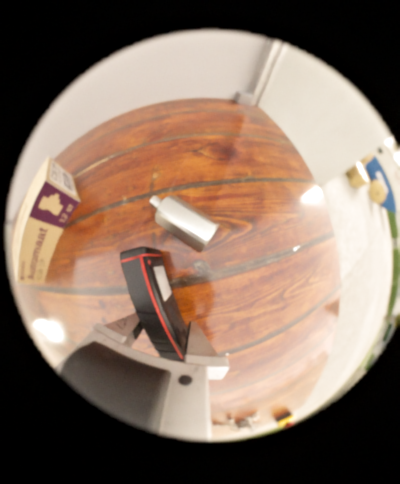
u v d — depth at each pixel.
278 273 0.139
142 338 0.105
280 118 0.359
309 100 0.200
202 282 0.128
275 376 0.104
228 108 0.201
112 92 0.091
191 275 0.128
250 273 0.135
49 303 0.073
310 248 0.151
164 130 0.164
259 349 0.116
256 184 0.158
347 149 0.428
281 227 0.150
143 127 0.163
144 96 0.153
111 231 0.125
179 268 0.128
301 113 0.294
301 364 0.110
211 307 0.124
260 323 0.125
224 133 0.174
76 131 0.124
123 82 0.080
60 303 0.085
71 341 0.068
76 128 0.115
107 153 0.145
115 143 0.151
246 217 0.147
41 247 0.068
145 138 0.157
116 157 0.145
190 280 0.127
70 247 0.110
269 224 0.149
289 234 0.150
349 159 0.540
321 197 0.176
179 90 0.169
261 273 0.136
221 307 0.125
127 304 0.112
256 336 0.120
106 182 0.135
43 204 0.055
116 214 0.130
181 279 0.126
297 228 0.154
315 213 0.165
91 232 0.121
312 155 0.619
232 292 0.129
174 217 0.105
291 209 0.158
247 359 0.112
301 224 0.156
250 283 0.133
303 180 0.175
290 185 0.167
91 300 0.103
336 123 0.256
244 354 0.113
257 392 0.092
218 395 0.089
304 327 0.127
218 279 0.130
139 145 0.153
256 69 0.101
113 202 0.132
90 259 0.114
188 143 0.161
